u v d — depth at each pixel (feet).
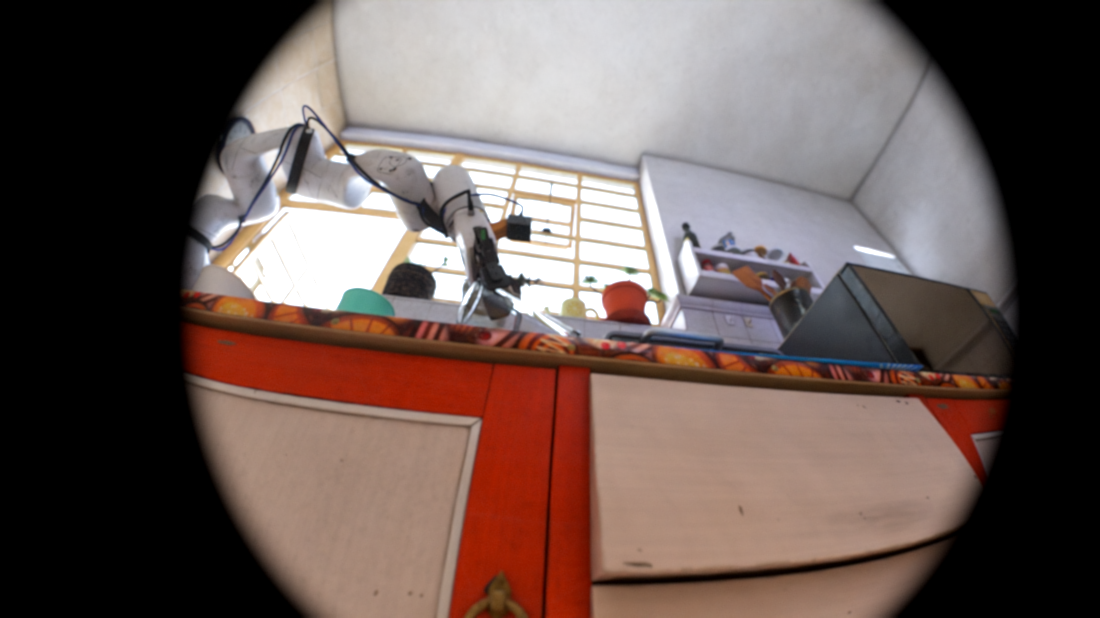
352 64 5.465
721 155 6.914
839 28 5.210
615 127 6.513
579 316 3.714
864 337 2.071
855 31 5.209
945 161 5.309
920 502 0.984
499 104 6.154
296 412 0.970
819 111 6.258
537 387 1.180
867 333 2.051
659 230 5.226
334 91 5.559
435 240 4.662
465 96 6.023
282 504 0.801
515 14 5.166
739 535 0.841
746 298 4.177
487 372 1.183
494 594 0.741
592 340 1.291
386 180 1.834
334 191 2.022
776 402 1.268
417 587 0.765
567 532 0.906
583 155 6.878
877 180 6.869
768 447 1.089
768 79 5.895
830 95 6.038
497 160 6.490
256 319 1.070
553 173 6.785
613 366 1.276
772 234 5.663
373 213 4.806
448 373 1.152
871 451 1.141
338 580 0.728
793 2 4.996
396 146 6.227
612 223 5.758
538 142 6.673
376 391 1.058
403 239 4.538
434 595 0.762
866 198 7.148
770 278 4.350
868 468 1.077
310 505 0.821
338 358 1.102
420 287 3.508
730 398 1.243
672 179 6.309
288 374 1.025
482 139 6.588
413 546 0.822
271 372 1.015
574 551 0.878
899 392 1.491
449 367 1.168
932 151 5.573
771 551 0.816
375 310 1.510
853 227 6.650
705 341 2.216
